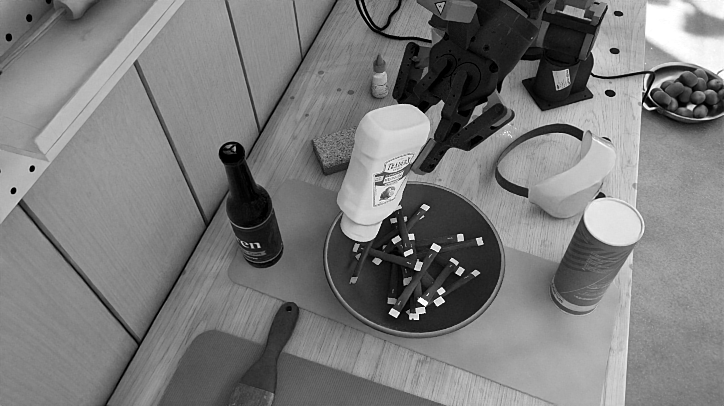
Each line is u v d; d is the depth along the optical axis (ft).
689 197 6.548
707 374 5.356
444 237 2.555
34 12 1.553
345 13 3.951
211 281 2.751
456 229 2.711
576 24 2.934
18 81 1.423
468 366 2.455
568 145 3.175
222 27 2.663
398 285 2.637
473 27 1.654
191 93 2.538
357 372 2.464
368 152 1.720
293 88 3.526
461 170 3.098
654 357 5.469
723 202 6.491
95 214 2.103
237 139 3.076
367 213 1.884
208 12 2.520
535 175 3.060
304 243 2.852
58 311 2.031
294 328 2.569
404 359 2.490
